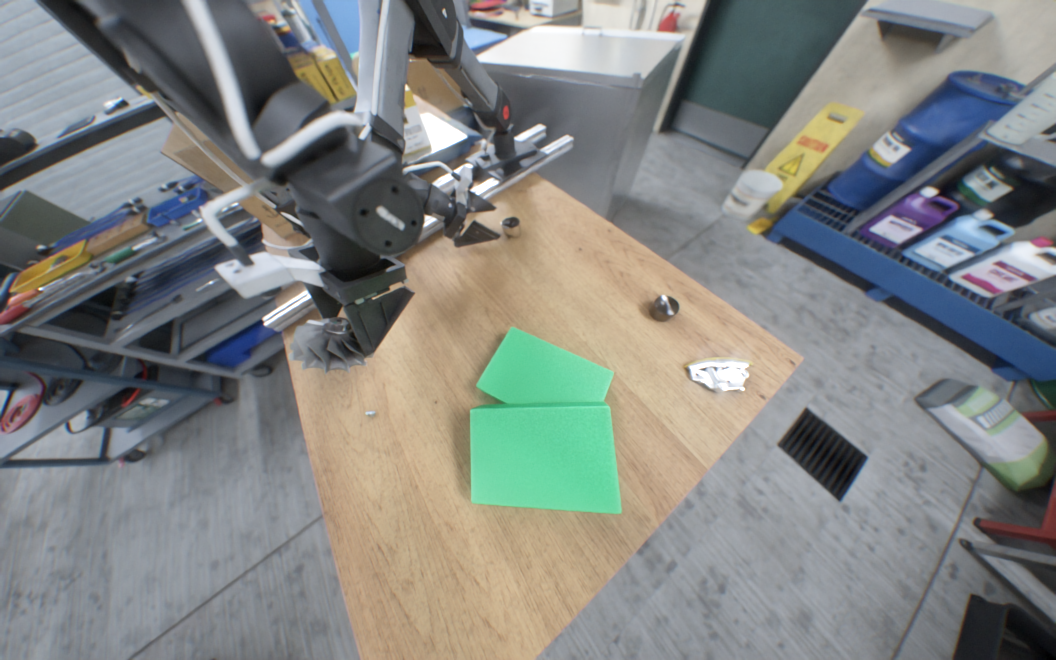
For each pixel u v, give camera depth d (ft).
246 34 0.360
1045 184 2.903
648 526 0.984
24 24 4.699
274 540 3.428
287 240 2.091
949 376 3.718
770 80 5.542
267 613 3.043
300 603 3.074
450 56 1.220
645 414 1.189
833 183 4.864
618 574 2.992
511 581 0.938
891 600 2.642
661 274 1.583
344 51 3.123
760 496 3.236
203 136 1.838
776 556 2.935
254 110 0.423
